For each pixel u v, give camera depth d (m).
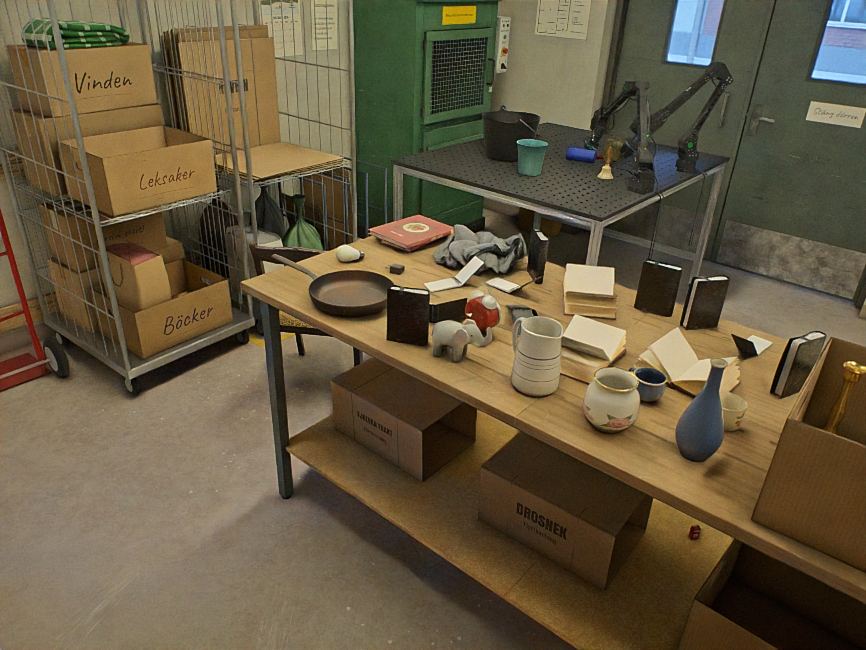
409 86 4.165
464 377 1.667
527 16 4.835
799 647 1.760
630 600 1.879
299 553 2.298
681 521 2.160
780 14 3.992
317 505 2.504
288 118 3.858
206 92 3.438
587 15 4.546
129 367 2.956
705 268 4.704
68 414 2.936
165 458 2.704
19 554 2.247
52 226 3.126
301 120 4.306
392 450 2.319
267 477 2.629
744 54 4.188
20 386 3.109
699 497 1.315
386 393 2.338
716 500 1.309
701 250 4.278
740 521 1.261
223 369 3.306
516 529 2.036
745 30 4.139
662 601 1.881
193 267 3.444
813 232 4.282
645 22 4.507
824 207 4.192
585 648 1.740
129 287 2.979
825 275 4.322
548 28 4.759
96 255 3.158
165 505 2.473
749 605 1.872
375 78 4.324
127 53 2.977
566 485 1.954
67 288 3.225
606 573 1.866
